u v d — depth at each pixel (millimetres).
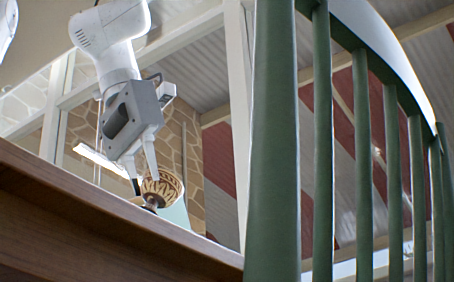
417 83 611
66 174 503
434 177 587
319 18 418
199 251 636
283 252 293
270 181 312
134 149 953
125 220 551
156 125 904
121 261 581
